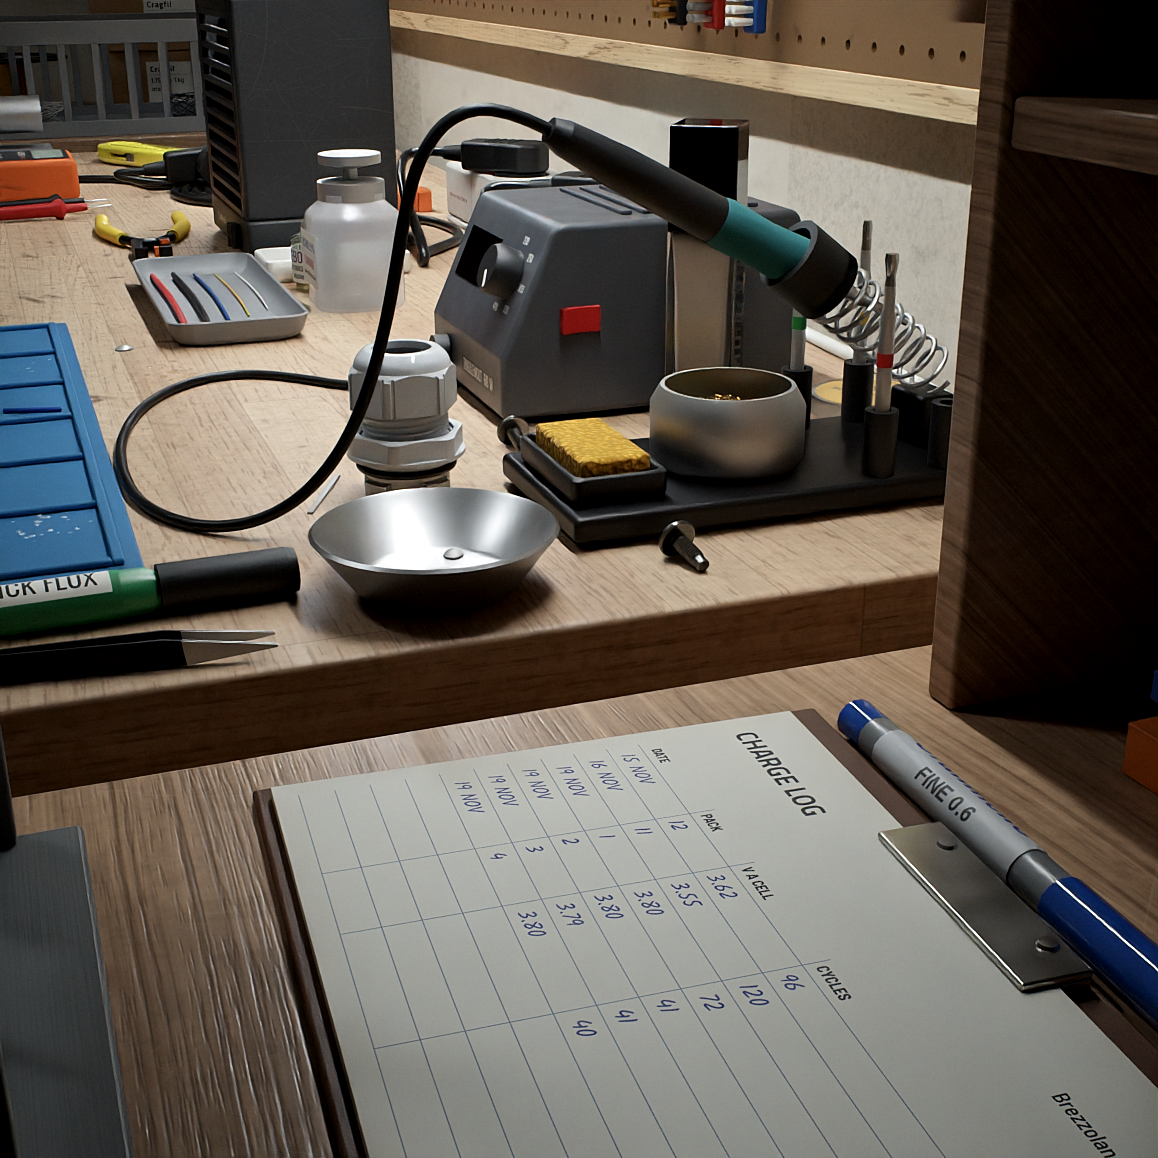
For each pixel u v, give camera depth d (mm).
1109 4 373
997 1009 301
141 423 696
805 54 812
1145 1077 283
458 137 1496
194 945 331
